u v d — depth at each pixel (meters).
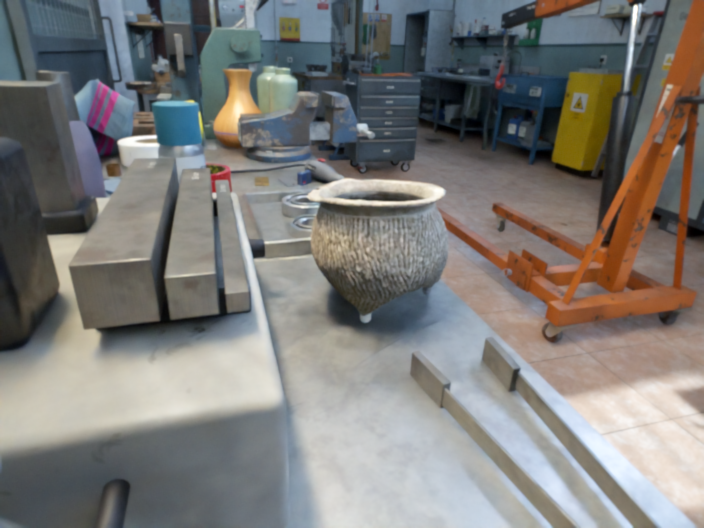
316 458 0.344
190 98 1.842
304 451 0.350
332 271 0.481
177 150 0.588
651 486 0.332
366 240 0.460
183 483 0.241
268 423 0.241
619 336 2.109
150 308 0.266
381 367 0.446
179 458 0.234
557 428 0.362
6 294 0.253
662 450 1.502
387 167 5.106
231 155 1.313
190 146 0.595
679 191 3.289
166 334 0.288
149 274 0.258
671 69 1.713
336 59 6.619
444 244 0.505
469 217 3.601
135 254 0.259
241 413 0.235
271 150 1.247
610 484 0.313
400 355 0.465
